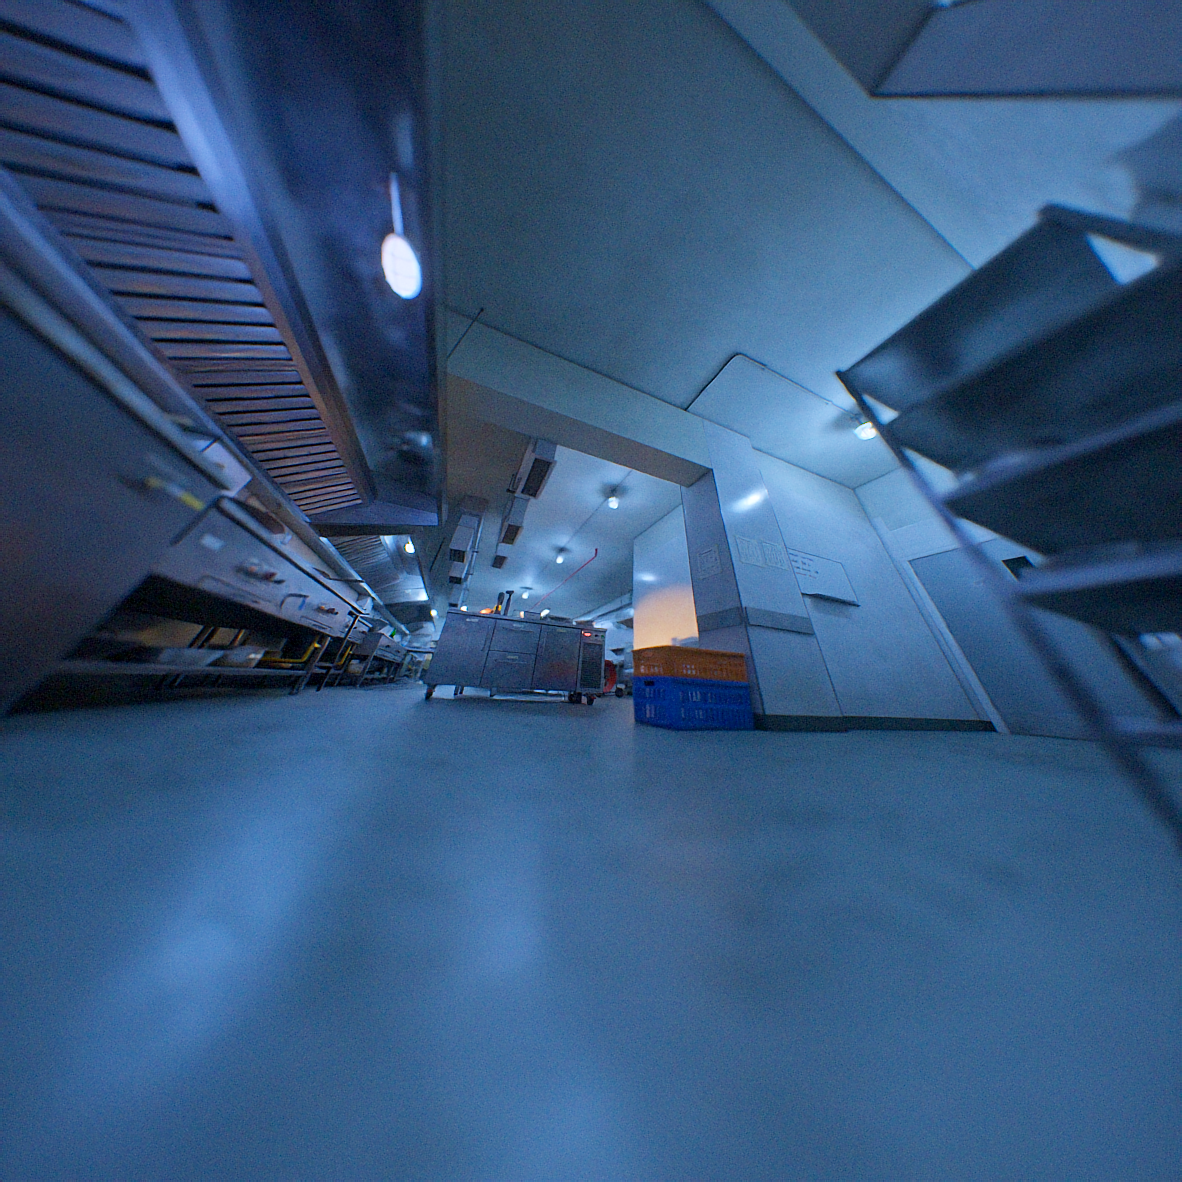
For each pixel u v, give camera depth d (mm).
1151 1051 159
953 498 702
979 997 183
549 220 1732
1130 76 460
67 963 171
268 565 1269
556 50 1266
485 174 1587
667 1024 158
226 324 1322
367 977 173
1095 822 493
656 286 1989
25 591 561
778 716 1541
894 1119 127
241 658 1536
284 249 1217
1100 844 410
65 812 335
